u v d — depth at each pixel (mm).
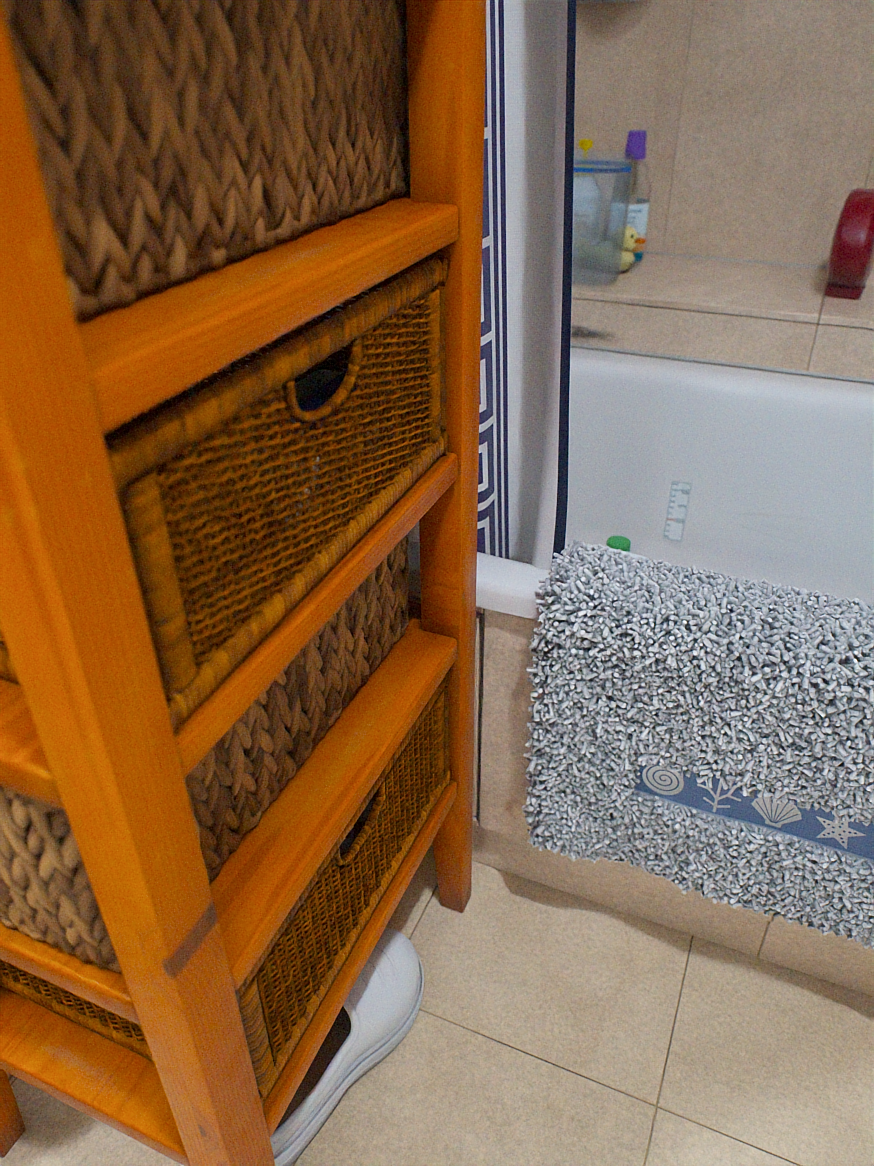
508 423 846
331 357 682
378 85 546
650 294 1337
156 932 437
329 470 518
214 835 562
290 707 620
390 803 748
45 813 445
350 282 478
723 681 734
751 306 1279
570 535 1457
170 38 381
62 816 439
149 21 365
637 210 1449
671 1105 850
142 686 381
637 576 784
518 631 850
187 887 451
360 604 689
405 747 749
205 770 533
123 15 351
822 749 727
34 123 326
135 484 363
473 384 685
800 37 1315
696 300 1308
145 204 388
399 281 555
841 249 1241
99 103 350
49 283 290
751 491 1328
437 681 765
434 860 1096
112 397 331
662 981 957
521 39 675
